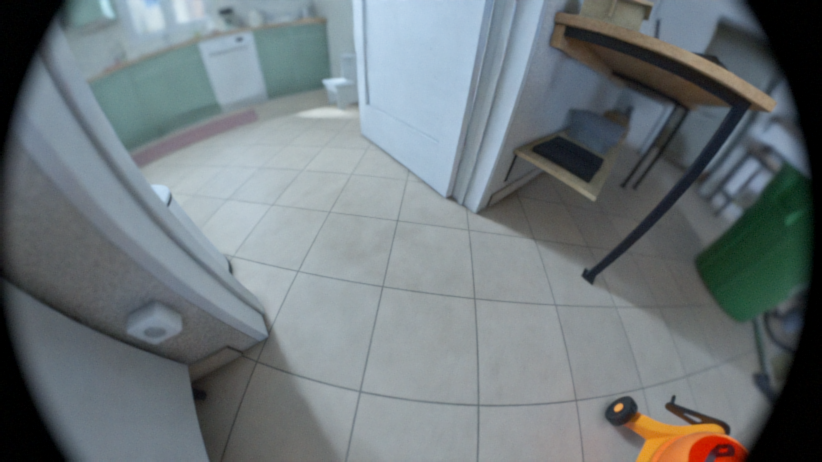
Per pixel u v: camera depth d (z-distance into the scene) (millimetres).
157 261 217
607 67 877
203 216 817
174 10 1182
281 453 326
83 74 821
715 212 1299
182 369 321
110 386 143
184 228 330
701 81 218
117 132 1218
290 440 350
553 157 699
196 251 329
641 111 1844
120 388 158
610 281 690
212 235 745
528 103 611
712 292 598
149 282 220
